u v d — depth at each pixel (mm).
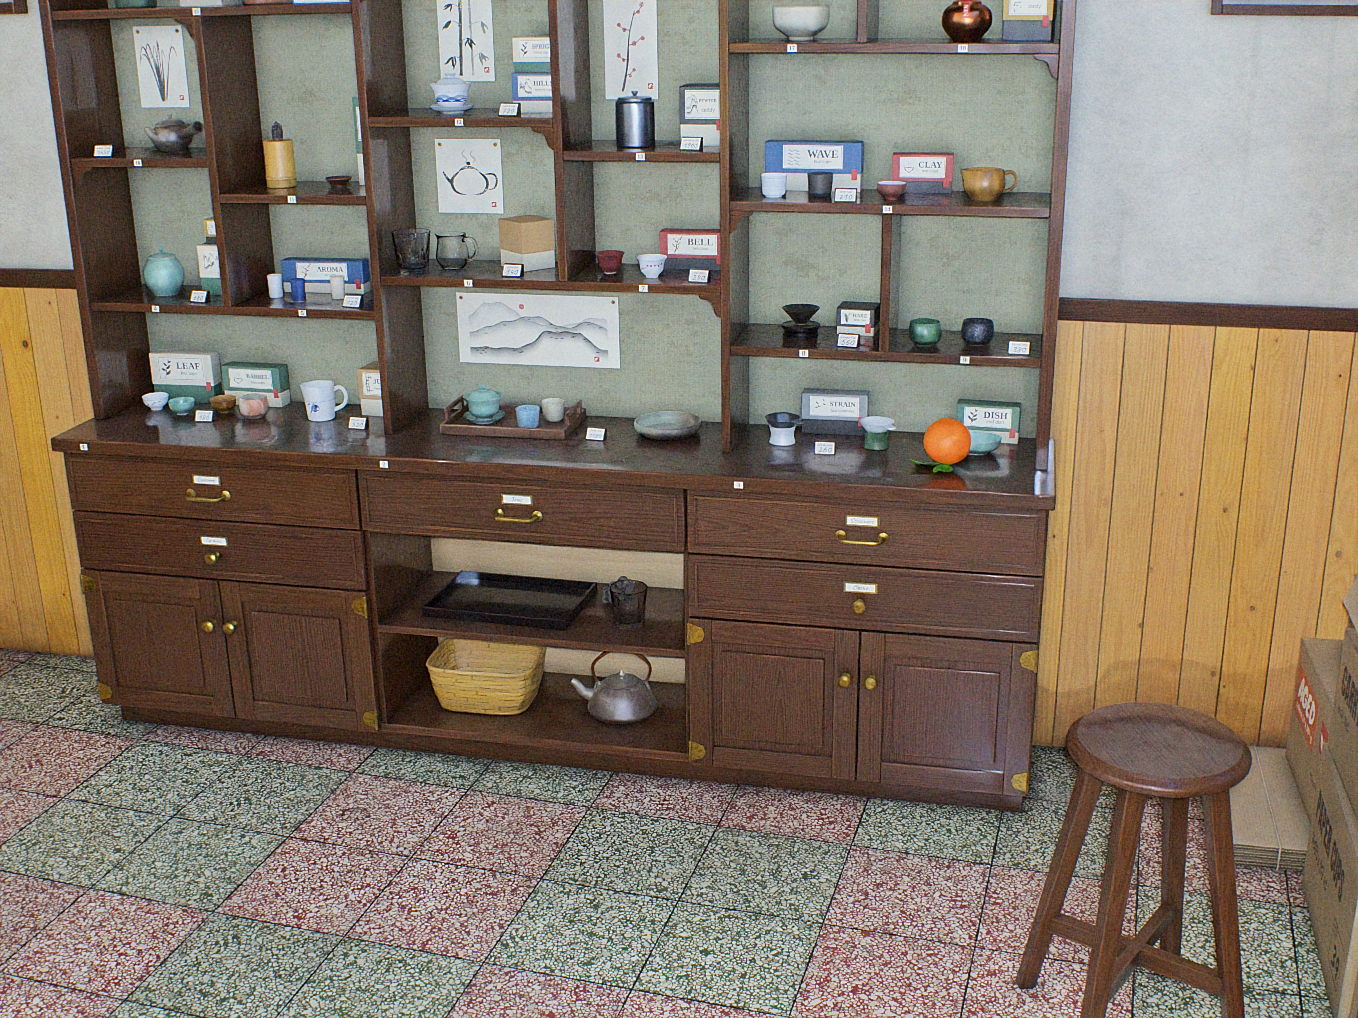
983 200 3144
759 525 3258
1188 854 3230
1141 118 3188
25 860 3269
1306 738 3301
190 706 3753
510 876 3199
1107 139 3218
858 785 3477
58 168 3792
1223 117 3151
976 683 3264
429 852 3290
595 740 3568
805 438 3464
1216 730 2538
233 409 3772
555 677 3890
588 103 3398
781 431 3400
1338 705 2913
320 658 3620
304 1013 2777
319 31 3505
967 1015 2746
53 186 3812
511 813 3440
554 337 3622
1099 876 3160
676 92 3370
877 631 3282
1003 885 3137
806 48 3055
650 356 3586
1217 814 2467
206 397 3830
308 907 3098
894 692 3315
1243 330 3272
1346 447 3303
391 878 3196
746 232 3402
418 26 3450
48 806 3485
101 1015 2772
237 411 3754
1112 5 3128
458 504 3402
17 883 3185
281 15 3513
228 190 3484
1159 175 3218
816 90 3301
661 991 2828
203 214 3723
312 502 3485
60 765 3669
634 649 3448
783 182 3223
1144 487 3433
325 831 3375
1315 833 3006
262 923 3046
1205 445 3371
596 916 3058
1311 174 3148
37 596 4229
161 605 3674
